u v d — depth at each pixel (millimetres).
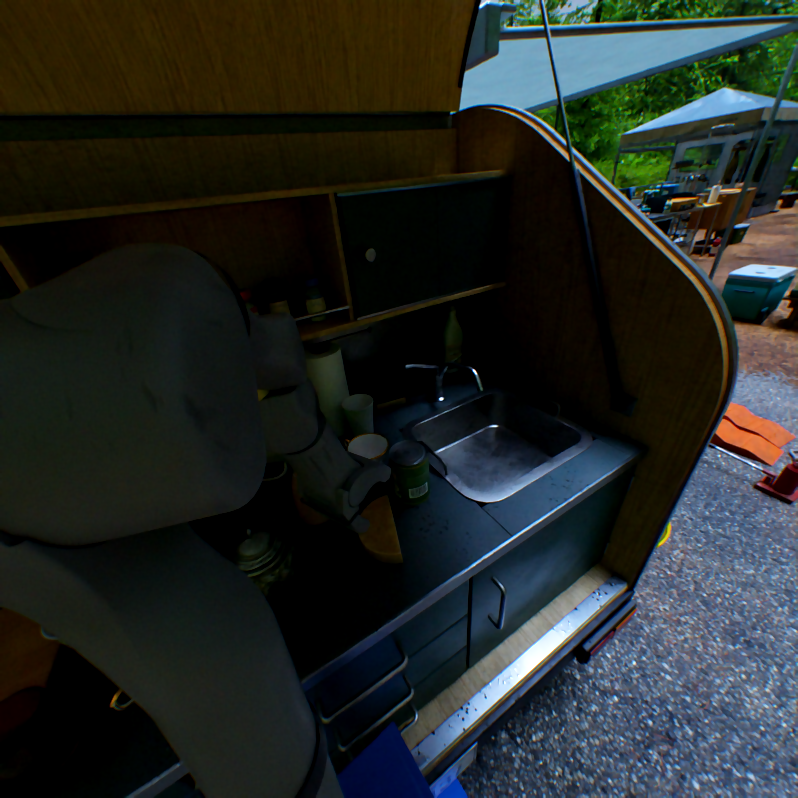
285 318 282
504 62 1113
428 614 562
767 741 963
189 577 109
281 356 266
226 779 117
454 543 592
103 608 86
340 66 695
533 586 774
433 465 760
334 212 657
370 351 1059
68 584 79
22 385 61
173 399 66
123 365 64
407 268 777
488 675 788
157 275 78
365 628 489
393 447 663
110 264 86
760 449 1875
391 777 335
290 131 743
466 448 973
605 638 872
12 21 479
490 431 1029
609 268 691
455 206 772
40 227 605
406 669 611
